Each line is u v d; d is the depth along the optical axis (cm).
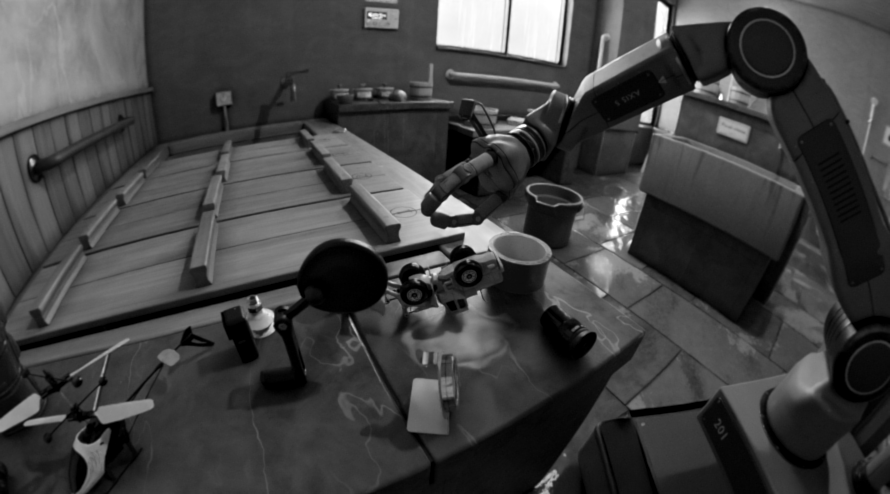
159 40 114.4
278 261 47.1
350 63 175.9
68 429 18.4
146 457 19.9
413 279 37.5
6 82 24.4
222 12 125.5
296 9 144.7
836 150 18.2
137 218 57.8
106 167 78.4
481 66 217.9
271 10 138.4
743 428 30.8
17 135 31.2
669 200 137.1
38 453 14.3
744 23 21.1
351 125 164.5
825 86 17.1
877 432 17.3
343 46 168.6
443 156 201.7
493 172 43.0
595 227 194.3
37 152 39.6
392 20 171.3
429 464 24.9
